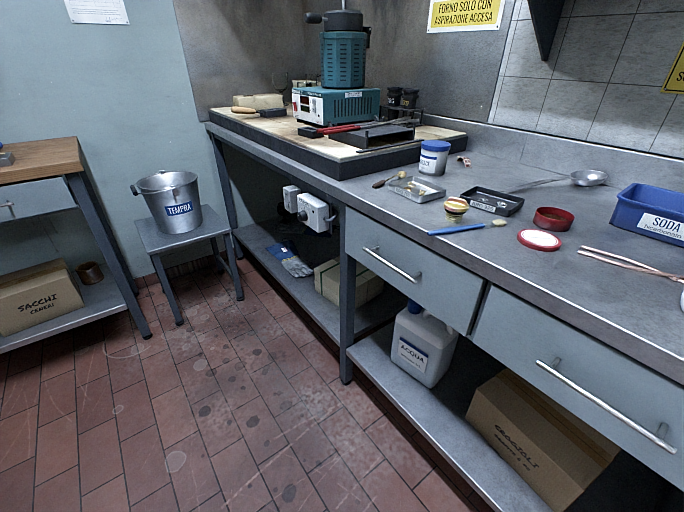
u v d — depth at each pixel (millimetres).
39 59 1244
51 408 1242
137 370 1399
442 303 687
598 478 833
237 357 1465
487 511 970
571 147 929
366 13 1399
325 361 1450
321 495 1006
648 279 515
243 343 1536
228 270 1809
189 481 1035
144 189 1362
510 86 1026
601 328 442
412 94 1189
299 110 1266
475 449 898
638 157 815
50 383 1338
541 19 819
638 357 416
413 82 1321
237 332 1597
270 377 1376
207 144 1764
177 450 1117
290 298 1821
